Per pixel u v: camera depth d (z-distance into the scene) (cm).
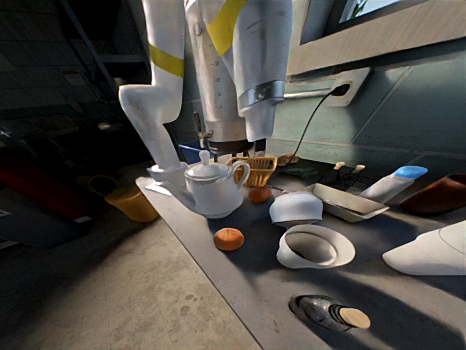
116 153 273.2
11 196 87.9
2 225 92.6
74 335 71.8
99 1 84.6
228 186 24.2
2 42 146.8
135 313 77.0
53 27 154.1
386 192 27.2
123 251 112.8
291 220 21.8
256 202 36.8
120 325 73.2
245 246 26.1
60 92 188.2
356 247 23.7
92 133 234.4
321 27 40.0
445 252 14.4
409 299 17.4
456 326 15.1
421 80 30.1
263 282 20.7
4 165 94.6
